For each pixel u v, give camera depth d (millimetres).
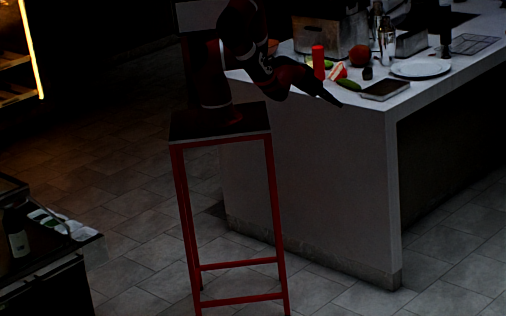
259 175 4503
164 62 7865
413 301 4039
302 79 3526
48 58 7416
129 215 5161
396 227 4013
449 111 4663
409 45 4355
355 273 4261
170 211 5150
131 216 5146
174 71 7592
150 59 7997
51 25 7367
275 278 4351
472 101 4811
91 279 4538
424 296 4066
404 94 3907
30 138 6495
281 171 4369
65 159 6052
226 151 4624
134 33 8006
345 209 4142
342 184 4094
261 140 4390
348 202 4110
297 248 4506
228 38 3152
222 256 4606
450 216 4728
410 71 4151
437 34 4655
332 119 3985
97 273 4587
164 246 4773
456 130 4756
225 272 4455
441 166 4726
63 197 5490
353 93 3989
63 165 5959
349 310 4030
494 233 4515
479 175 5098
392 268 4066
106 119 6687
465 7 5080
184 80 7338
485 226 4590
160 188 5454
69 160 6027
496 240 4450
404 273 4264
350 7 4385
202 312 4147
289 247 4549
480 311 3912
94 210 5273
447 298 4031
